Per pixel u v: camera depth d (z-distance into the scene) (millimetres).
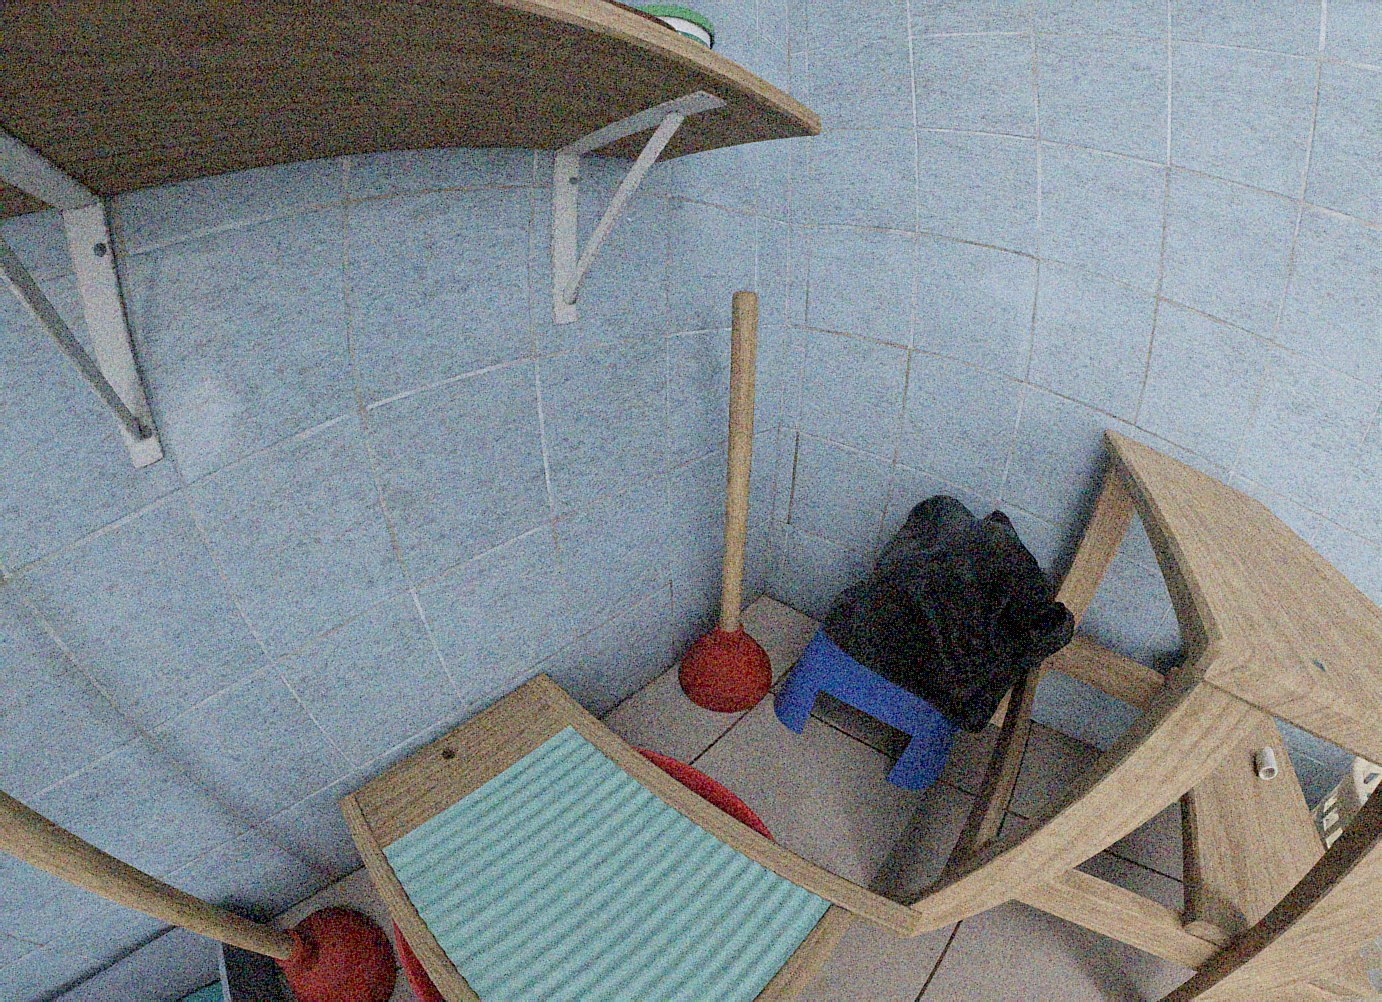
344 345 208
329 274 177
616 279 363
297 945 140
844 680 490
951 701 399
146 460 108
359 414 237
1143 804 105
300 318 174
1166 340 247
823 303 535
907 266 437
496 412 328
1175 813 277
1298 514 165
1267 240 116
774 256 513
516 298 300
